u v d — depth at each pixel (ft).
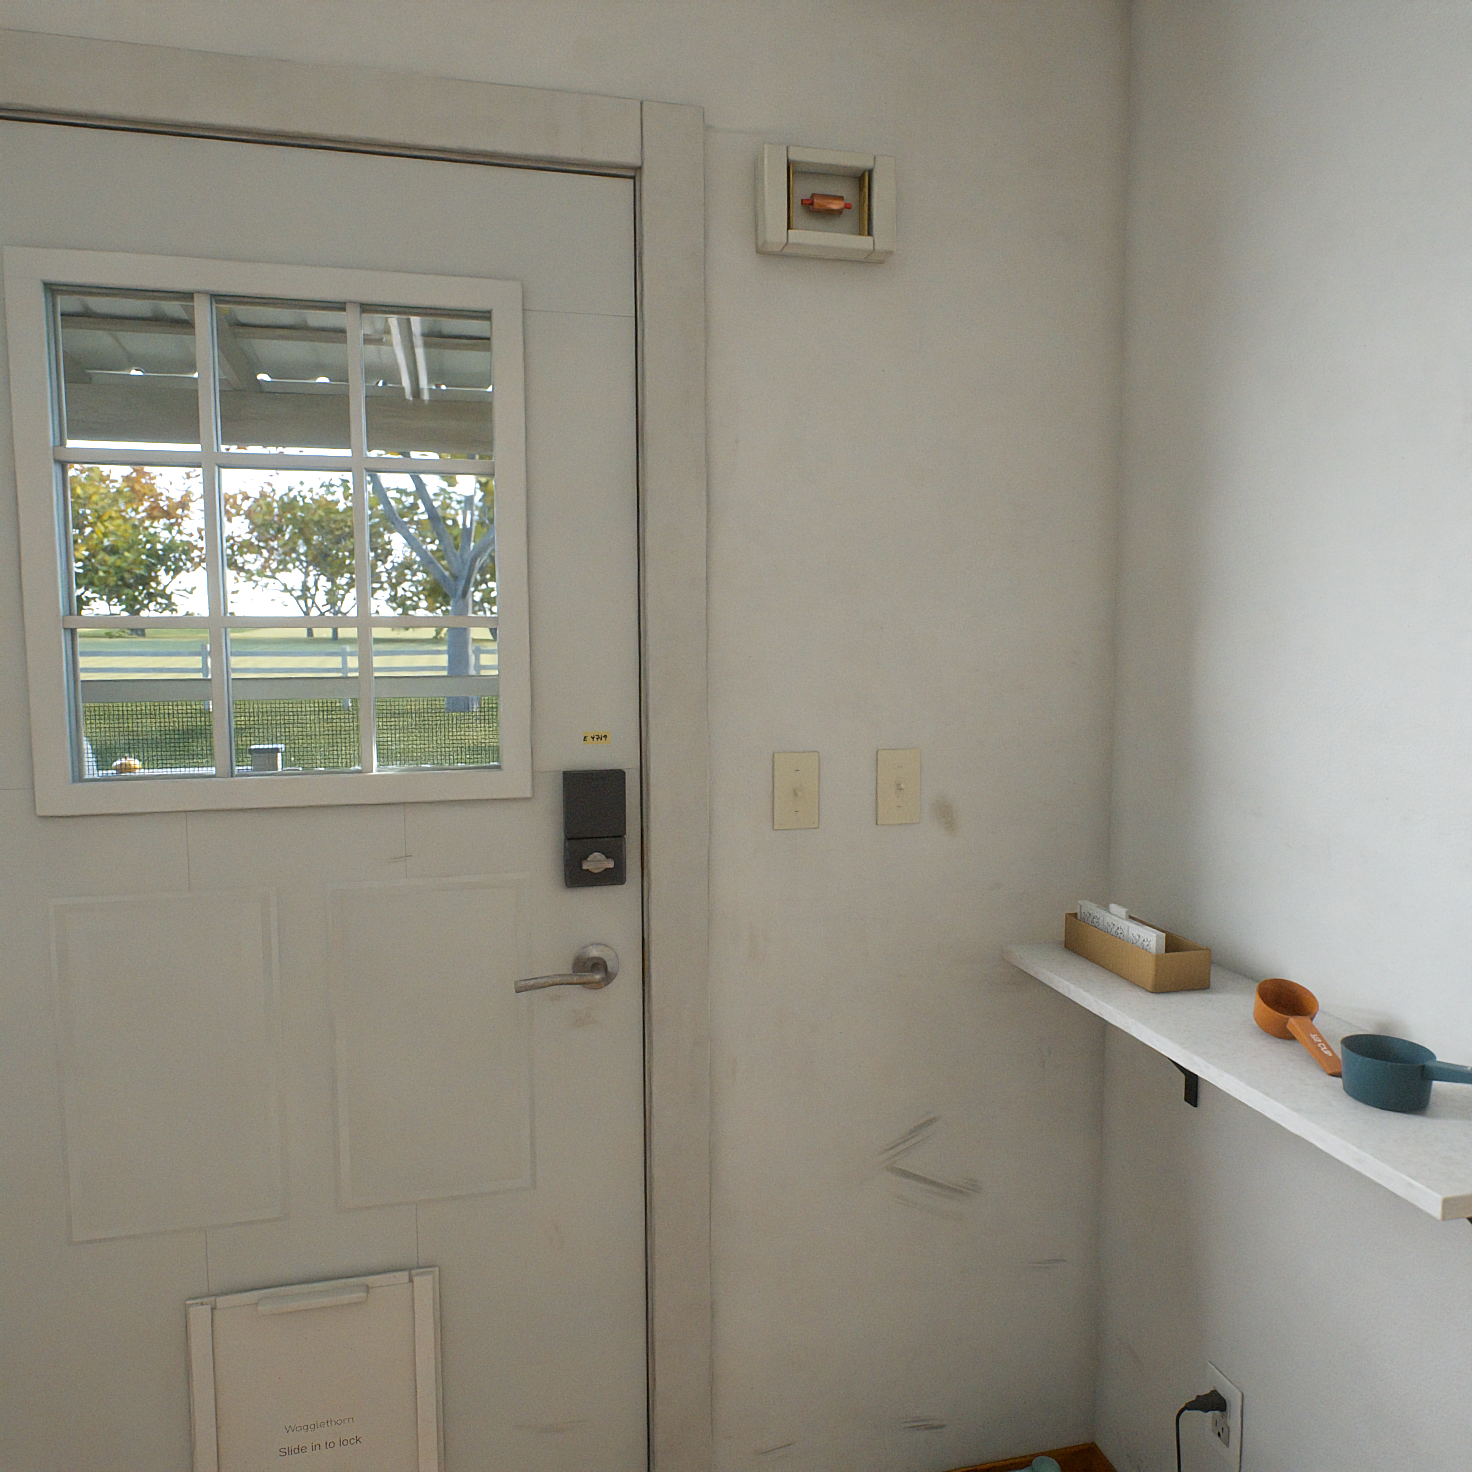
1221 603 4.853
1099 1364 5.958
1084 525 5.550
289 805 4.734
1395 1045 3.589
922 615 5.383
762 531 5.158
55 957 4.588
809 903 5.368
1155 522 5.298
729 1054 5.335
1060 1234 5.864
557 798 5.040
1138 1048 5.538
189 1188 4.787
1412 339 3.853
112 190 4.413
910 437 5.292
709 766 5.191
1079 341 5.460
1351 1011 4.194
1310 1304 4.437
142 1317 4.799
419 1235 5.057
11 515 4.424
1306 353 4.333
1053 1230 5.852
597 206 4.864
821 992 5.422
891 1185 5.602
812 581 5.236
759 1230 5.450
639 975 5.202
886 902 5.465
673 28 4.872
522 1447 5.259
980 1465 5.847
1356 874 4.154
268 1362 4.896
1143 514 5.389
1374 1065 3.407
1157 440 5.267
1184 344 5.055
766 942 5.332
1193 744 5.063
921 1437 5.766
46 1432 4.745
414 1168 5.011
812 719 5.293
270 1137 4.860
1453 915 3.749
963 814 5.525
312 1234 4.942
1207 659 4.953
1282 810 4.522
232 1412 4.877
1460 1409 3.770
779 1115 5.424
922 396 5.289
